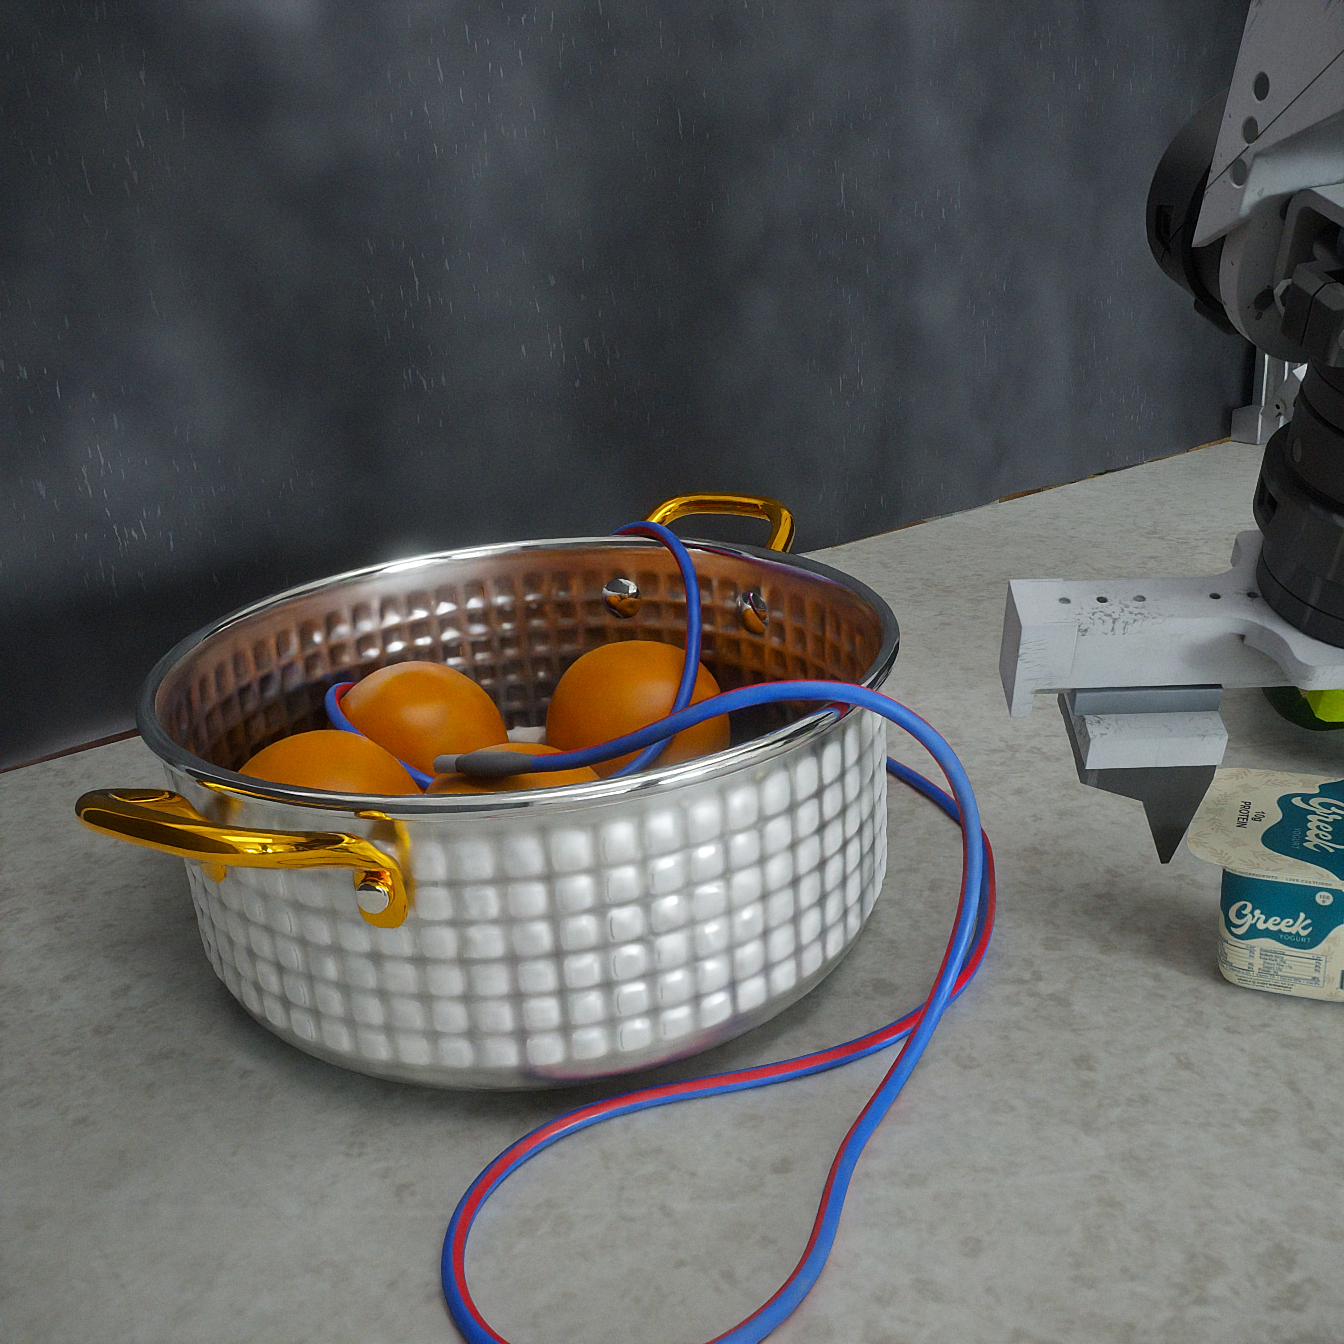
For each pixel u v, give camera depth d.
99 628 0.629
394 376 0.674
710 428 0.803
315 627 0.503
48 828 0.553
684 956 0.349
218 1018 0.418
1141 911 0.444
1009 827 0.504
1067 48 0.887
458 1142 0.358
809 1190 0.333
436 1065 0.352
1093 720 0.366
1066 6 0.877
